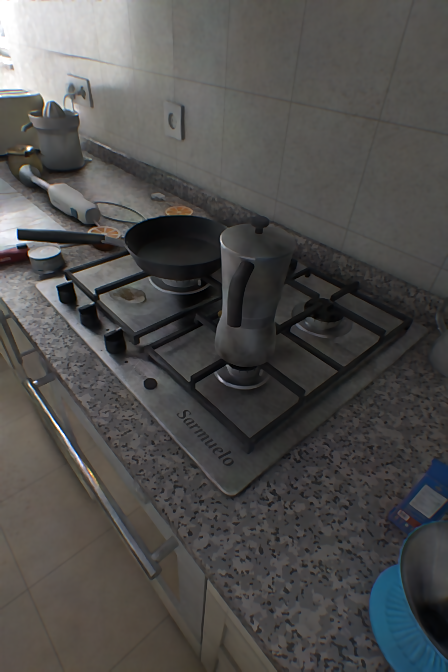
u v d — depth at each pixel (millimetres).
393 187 685
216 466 470
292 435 509
